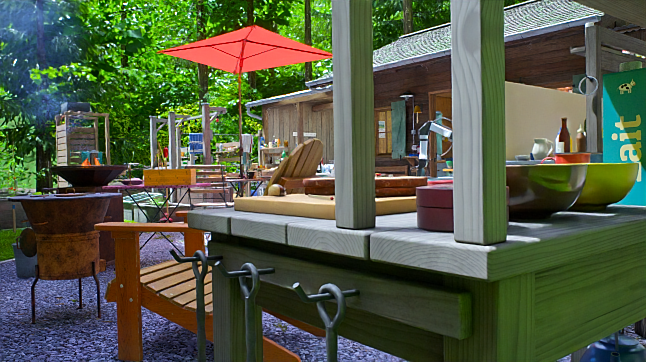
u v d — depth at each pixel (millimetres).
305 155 2302
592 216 628
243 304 824
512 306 452
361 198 543
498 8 426
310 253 672
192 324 2272
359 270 559
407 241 475
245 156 14213
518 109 3303
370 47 550
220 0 25981
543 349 519
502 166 430
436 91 8366
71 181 4629
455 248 433
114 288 2389
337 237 550
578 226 533
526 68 7144
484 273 412
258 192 11862
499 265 416
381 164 9380
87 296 3591
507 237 464
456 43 432
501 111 429
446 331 459
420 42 9153
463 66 427
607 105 804
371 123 551
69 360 2401
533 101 3423
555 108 3618
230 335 811
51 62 17633
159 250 5577
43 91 15098
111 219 4774
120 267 2343
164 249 5654
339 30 547
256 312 839
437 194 510
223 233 746
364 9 544
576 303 560
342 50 544
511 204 586
